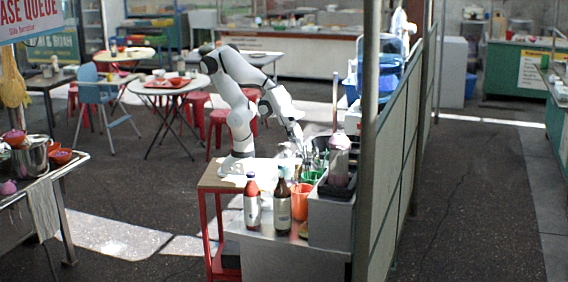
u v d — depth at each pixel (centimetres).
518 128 539.5
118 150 504.9
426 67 324.9
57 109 652.9
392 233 276.4
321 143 259.1
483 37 778.6
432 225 351.6
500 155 468.1
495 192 395.4
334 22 717.5
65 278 296.5
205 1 1019.9
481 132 530.2
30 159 248.7
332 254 178.6
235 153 267.2
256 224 192.7
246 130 260.3
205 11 1013.0
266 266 195.6
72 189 418.8
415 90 316.0
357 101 309.8
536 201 376.6
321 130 548.1
